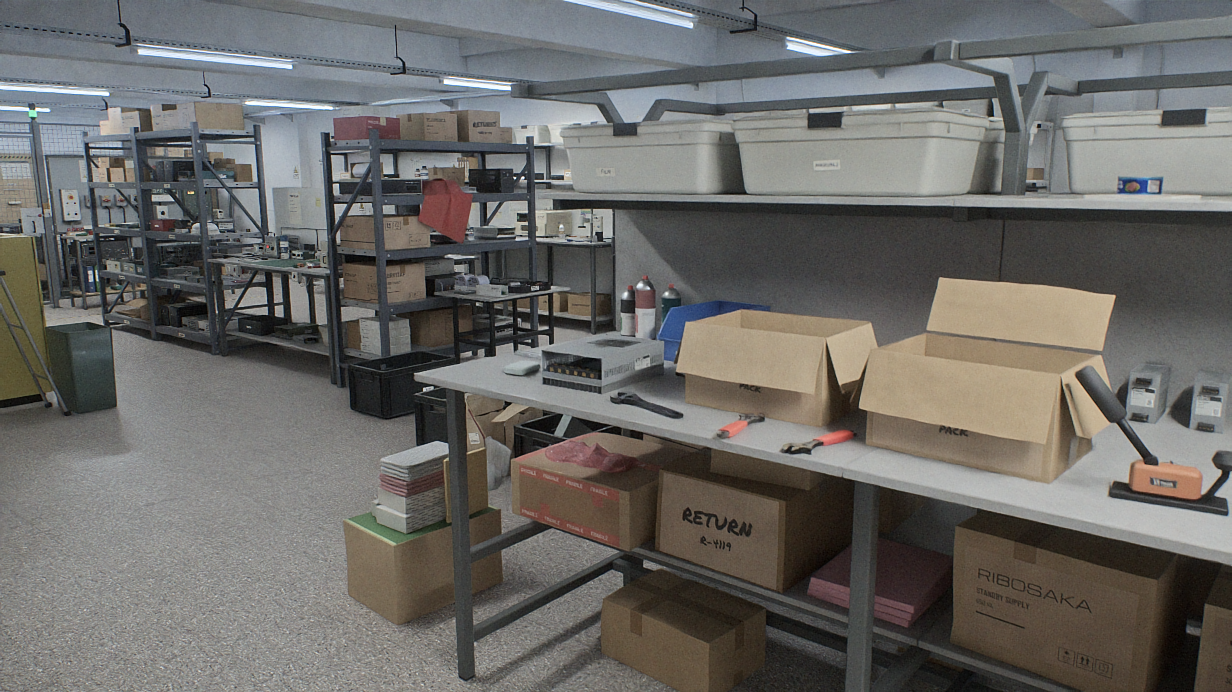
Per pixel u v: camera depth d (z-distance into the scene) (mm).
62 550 3713
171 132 7671
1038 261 2243
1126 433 1506
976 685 2442
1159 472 1478
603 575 3461
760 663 2801
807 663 2832
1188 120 2090
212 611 3186
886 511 2766
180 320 8322
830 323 2173
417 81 9904
